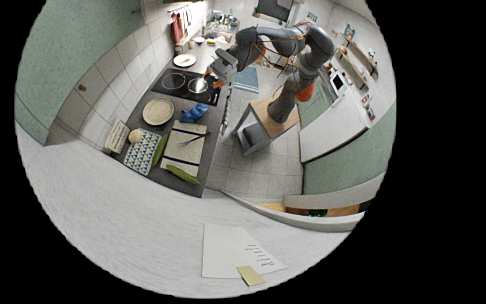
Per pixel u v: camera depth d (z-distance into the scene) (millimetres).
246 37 384
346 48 808
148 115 714
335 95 968
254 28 379
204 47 1233
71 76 111
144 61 729
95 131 433
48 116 66
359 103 460
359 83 627
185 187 497
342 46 829
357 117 466
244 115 1185
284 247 50
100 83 424
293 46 360
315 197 566
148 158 564
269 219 211
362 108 426
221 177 1293
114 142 509
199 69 993
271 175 1279
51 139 90
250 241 93
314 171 974
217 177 1293
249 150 1241
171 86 861
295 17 1562
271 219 209
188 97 806
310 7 1136
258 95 2068
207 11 1682
